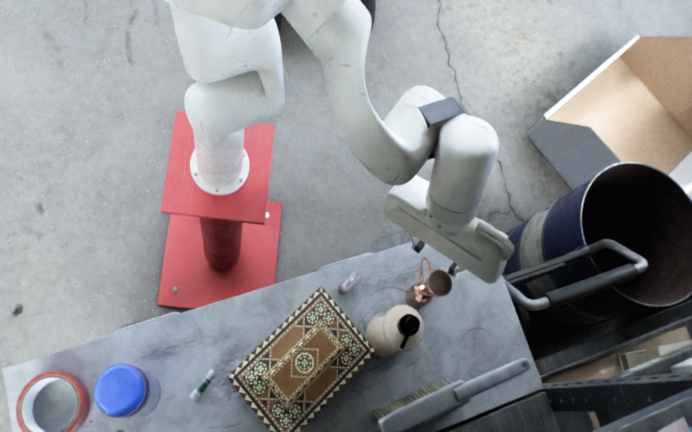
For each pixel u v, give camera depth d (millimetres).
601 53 2480
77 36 2082
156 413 933
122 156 1986
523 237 1939
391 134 701
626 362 1273
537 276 1658
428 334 1049
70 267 1854
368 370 1012
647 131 2401
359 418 986
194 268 1909
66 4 2110
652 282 1829
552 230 1747
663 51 2315
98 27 2106
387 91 2242
